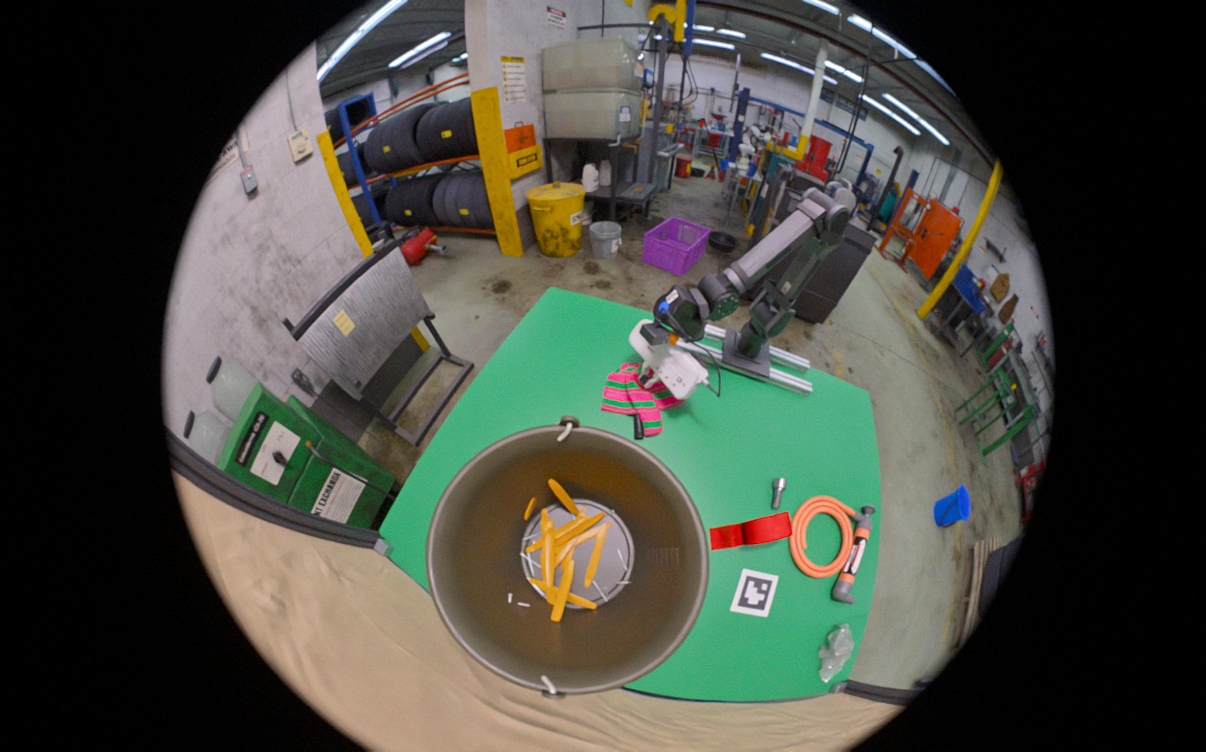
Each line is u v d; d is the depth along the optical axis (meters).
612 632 0.261
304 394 0.829
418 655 0.170
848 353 1.738
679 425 0.592
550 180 2.139
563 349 0.713
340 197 0.699
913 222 4.372
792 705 0.185
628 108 1.604
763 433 0.580
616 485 0.388
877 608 0.669
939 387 1.564
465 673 0.183
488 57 0.883
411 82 3.811
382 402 1.370
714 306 0.460
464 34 2.501
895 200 4.859
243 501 0.113
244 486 0.124
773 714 0.168
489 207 2.049
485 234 2.632
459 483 0.284
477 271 2.180
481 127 1.356
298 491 0.503
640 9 1.596
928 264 2.777
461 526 0.279
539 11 0.801
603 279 2.094
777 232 0.391
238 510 0.099
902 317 2.192
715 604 0.373
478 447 0.547
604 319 0.783
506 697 0.171
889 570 0.785
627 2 1.312
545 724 0.138
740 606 0.366
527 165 1.796
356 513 0.776
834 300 1.608
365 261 0.787
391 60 2.395
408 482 0.485
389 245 0.864
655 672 0.298
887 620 0.592
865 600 0.312
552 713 0.165
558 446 0.336
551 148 2.019
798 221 0.362
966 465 1.029
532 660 0.190
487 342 1.682
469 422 0.581
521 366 0.677
